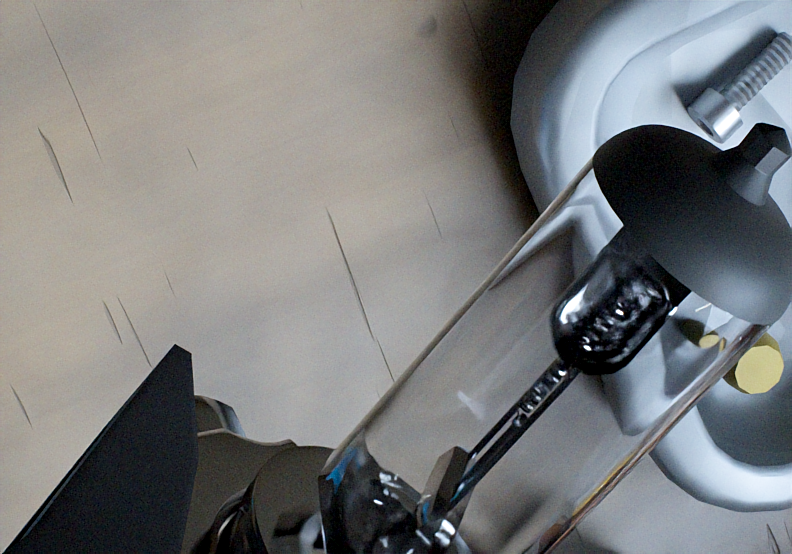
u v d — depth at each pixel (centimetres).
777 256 13.4
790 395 35.1
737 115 32.4
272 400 33.8
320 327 33.5
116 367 33.0
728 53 32.9
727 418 34.7
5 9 30.6
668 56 32.7
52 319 32.5
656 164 13.3
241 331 33.2
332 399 34.0
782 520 36.7
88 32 31.0
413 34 32.1
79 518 11.9
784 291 13.5
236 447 16.5
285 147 32.3
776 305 13.5
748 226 13.3
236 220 32.6
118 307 32.7
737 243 13.2
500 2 32.2
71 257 32.2
